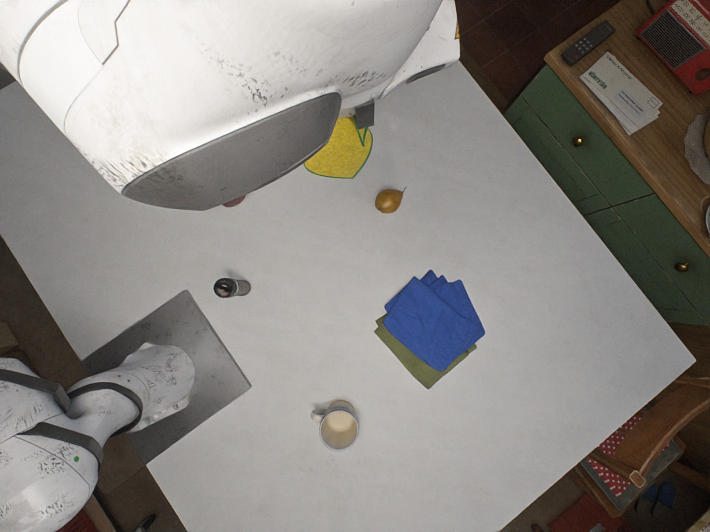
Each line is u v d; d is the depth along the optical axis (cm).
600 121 87.1
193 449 73.7
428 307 76.4
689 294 98.6
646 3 90.3
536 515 158.3
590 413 78.1
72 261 77.5
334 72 10.8
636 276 113.2
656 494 161.6
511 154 85.0
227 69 9.1
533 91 100.9
